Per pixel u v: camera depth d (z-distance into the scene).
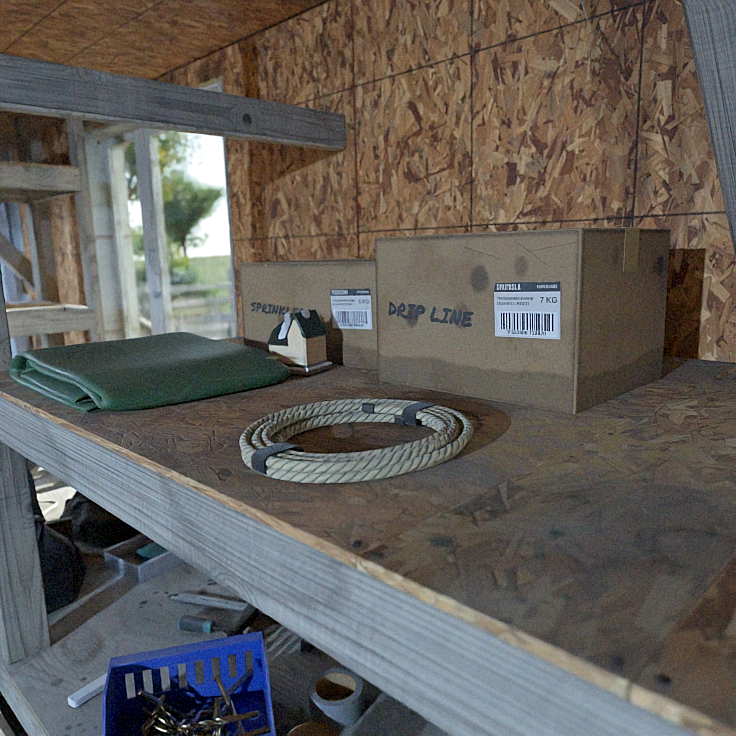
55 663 1.334
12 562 1.313
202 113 1.502
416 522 0.510
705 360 1.166
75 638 1.420
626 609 0.381
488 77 1.476
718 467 0.615
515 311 0.854
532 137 1.420
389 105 1.701
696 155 1.189
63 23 1.923
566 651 0.343
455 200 1.595
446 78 1.559
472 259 0.893
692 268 1.224
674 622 0.367
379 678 0.459
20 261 3.569
